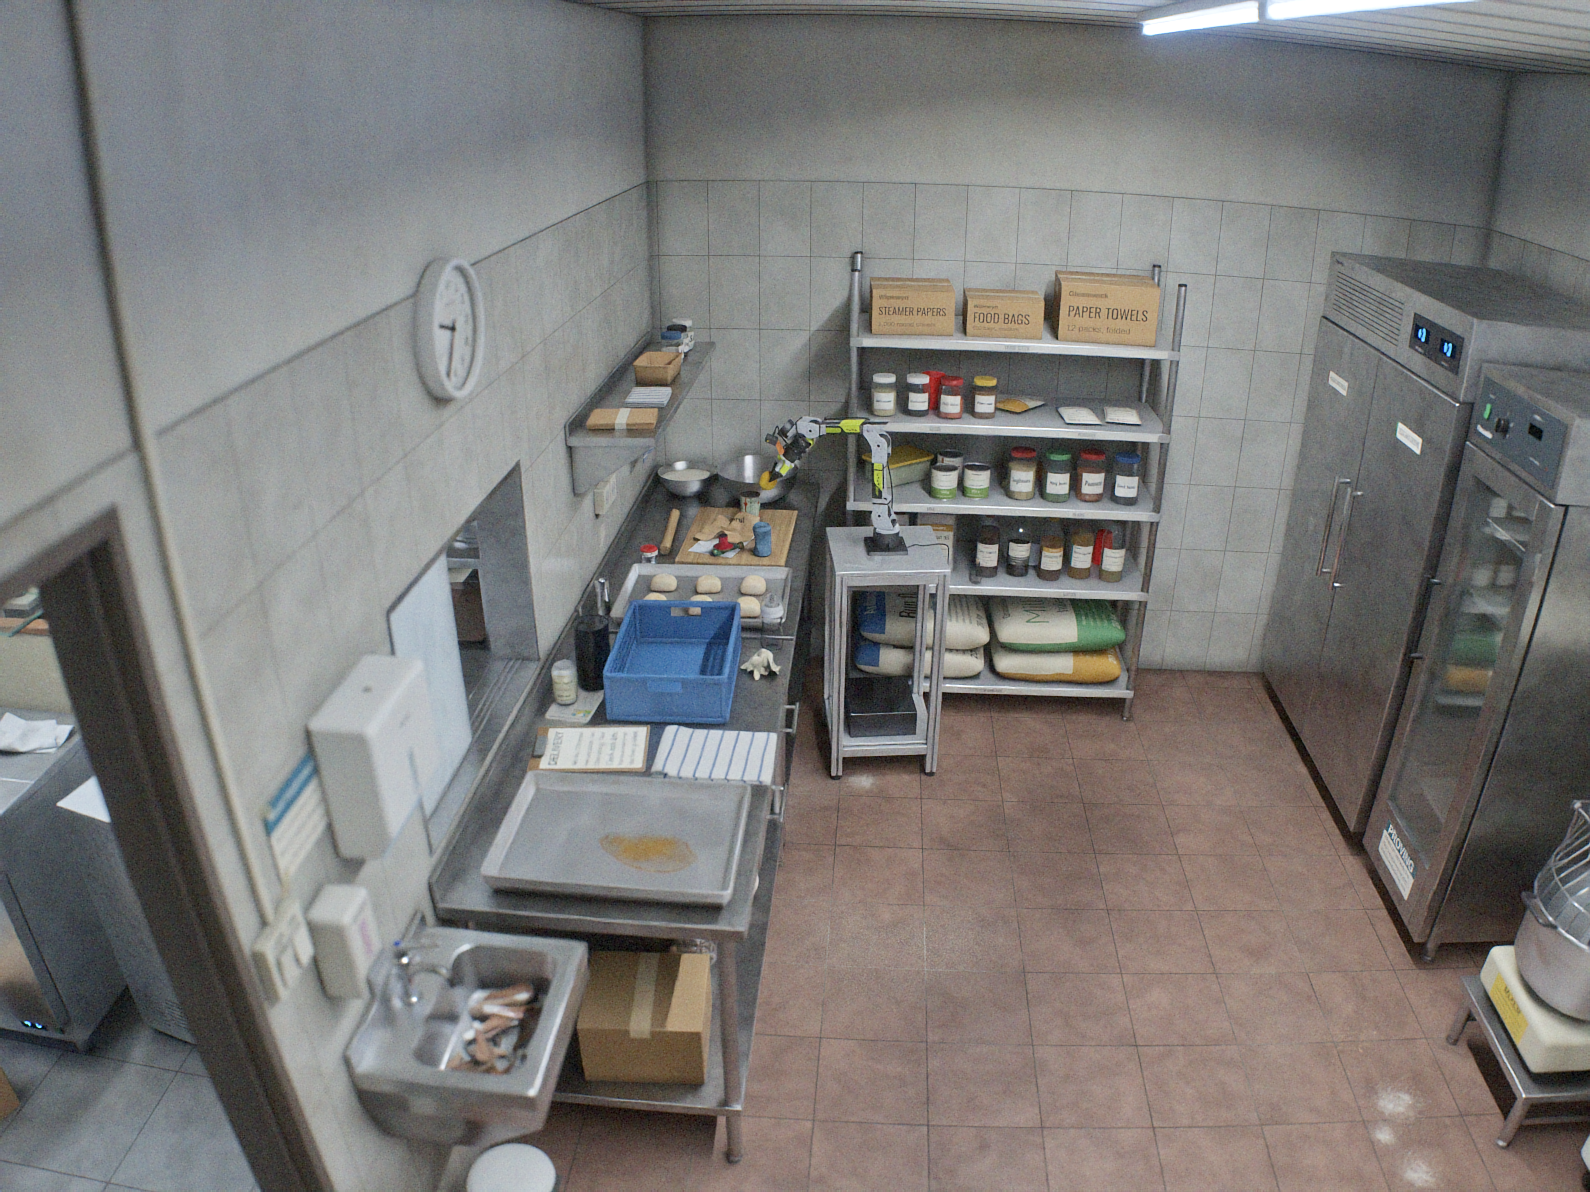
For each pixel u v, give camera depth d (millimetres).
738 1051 2796
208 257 1449
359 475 1985
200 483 1469
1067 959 3411
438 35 2172
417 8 2051
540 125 2922
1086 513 4290
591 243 3528
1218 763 4383
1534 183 3745
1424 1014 3109
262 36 1510
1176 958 3398
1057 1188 2645
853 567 3968
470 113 2403
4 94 1013
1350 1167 2635
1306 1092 2878
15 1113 2681
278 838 1706
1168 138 4099
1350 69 3909
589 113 3406
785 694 3247
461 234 2422
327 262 1809
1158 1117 2836
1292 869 3772
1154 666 5074
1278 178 4123
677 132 4230
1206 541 4796
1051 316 4435
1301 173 4105
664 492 4677
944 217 4300
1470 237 4131
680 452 4796
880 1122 2854
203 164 1408
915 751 4270
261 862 1658
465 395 2385
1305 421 4340
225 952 1553
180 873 1484
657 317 4551
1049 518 4806
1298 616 4381
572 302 3353
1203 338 4421
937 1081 2981
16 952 2615
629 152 3992
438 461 2367
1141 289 3960
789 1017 3203
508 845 2546
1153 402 4553
